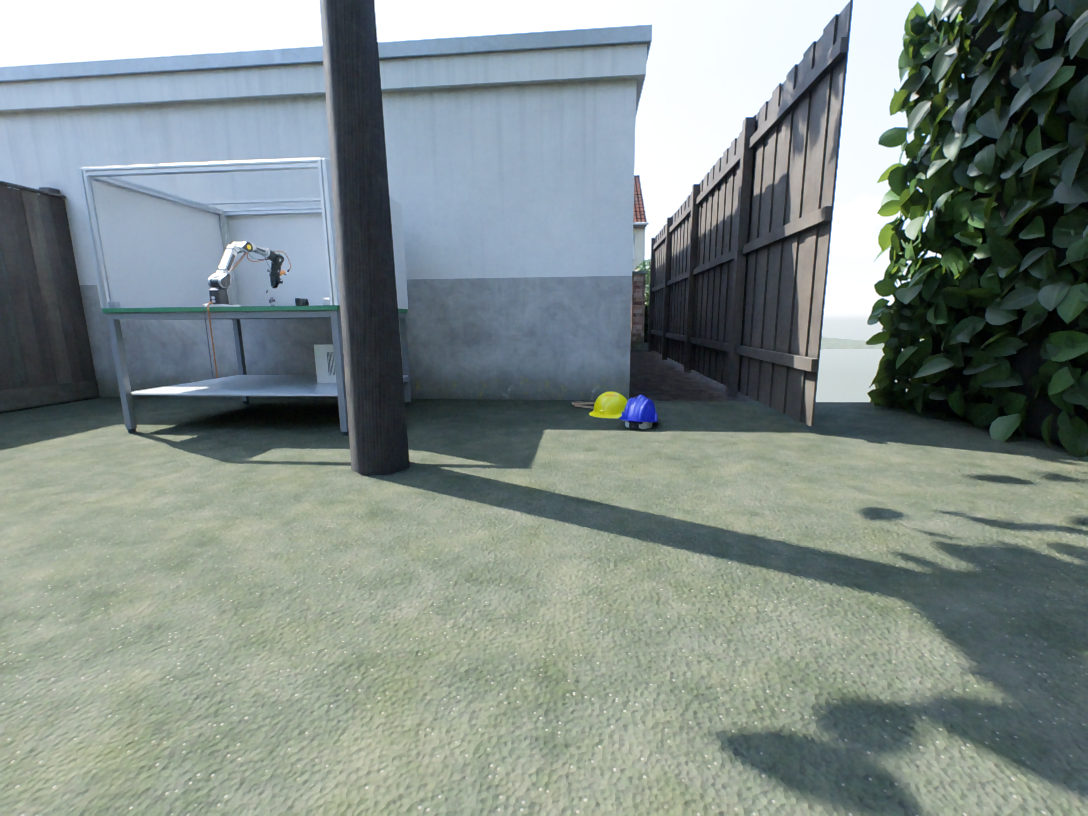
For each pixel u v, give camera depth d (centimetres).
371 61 181.8
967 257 282.8
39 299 378.7
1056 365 232.0
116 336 276.6
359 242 187.9
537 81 343.9
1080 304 217.4
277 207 380.9
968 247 296.6
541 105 350.0
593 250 364.8
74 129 384.6
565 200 360.2
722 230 442.6
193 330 406.0
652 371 615.9
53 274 388.5
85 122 382.7
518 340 382.3
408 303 385.0
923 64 316.7
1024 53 259.4
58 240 391.6
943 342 291.9
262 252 296.8
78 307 407.3
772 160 323.2
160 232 310.2
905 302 311.6
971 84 278.9
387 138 363.9
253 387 305.8
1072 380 220.3
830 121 248.2
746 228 370.1
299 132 369.0
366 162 183.6
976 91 269.3
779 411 308.1
